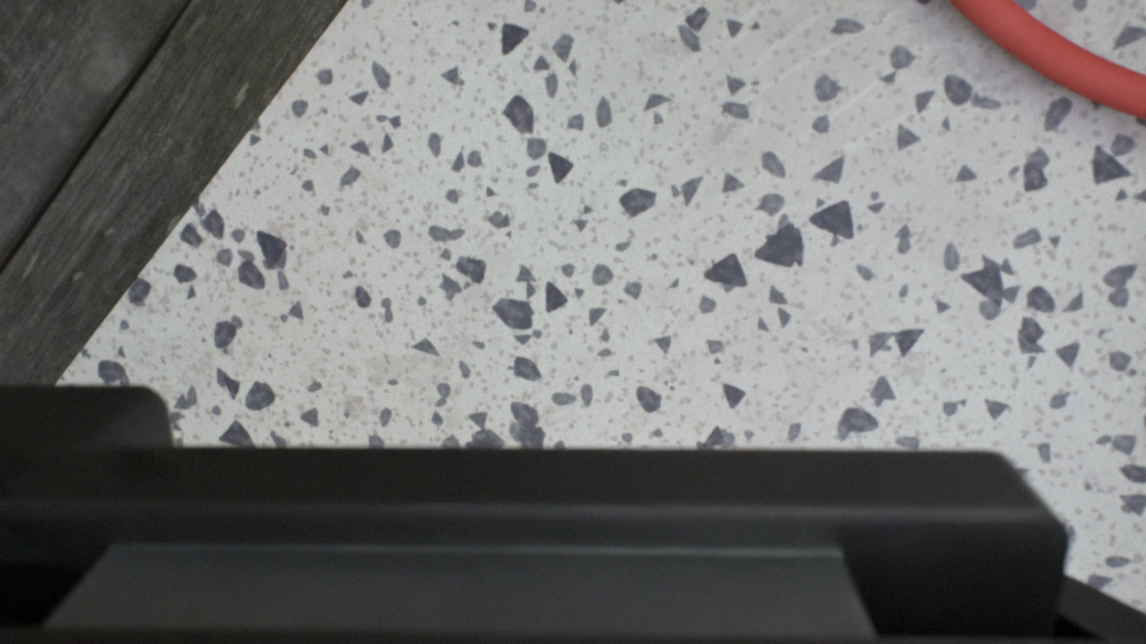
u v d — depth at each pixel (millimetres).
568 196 343
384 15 351
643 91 331
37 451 57
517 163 346
